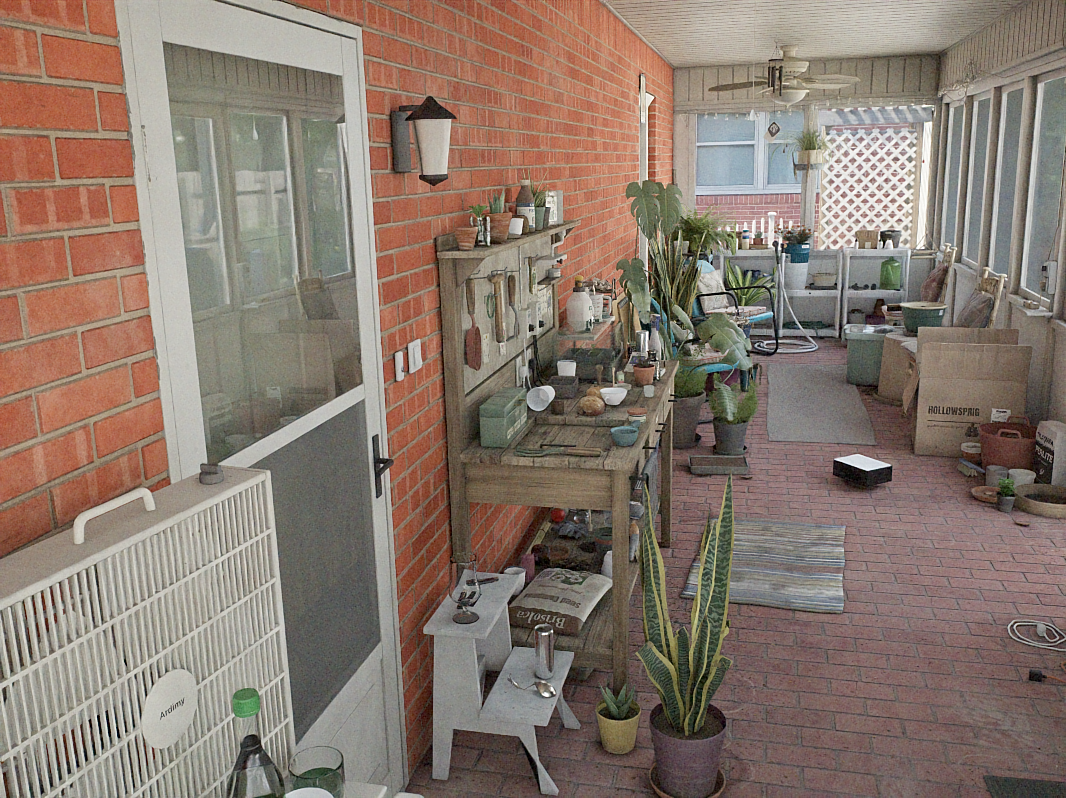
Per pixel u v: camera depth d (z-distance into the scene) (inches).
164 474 64.52
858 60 367.69
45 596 41.63
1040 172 242.42
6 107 50.12
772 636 143.63
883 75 366.99
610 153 239.75
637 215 218.31
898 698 126.42
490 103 136.28
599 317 195.80
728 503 101.98
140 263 61.20
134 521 47.91
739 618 149.56
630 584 141.04
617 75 247.87
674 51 327.68
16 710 42.48
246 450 74.78
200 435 68.53
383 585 102.80
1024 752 114.20
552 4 172.55
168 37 63.67
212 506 51.29
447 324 117.62
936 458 225.21
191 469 67.56
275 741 59.66
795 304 394.99
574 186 196.73
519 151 152.72
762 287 343.55
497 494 122.25
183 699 49.62
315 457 86.63
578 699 128.26
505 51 143.17
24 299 51.75
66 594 42.56
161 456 63.91
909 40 315.07
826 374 313.77
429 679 117.84
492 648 121.86
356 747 97.80
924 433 226.55
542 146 168.12
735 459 222.81
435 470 118.03
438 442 118.58
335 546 91.25
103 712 44.89
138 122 60.65
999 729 119.02
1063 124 224.48
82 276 56.25
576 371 159.12
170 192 64.29
